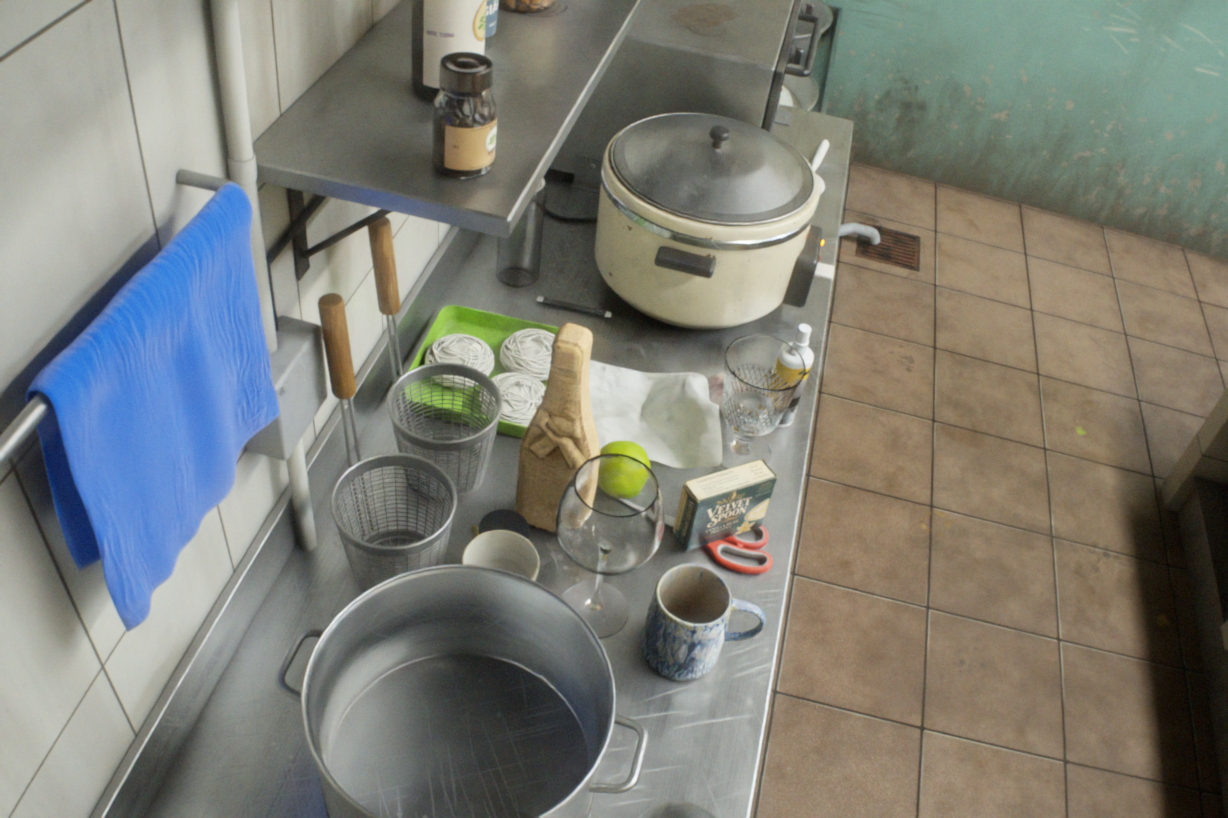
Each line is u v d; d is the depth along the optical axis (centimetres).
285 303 101.7
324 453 119.3
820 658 208.4
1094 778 193.7
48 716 74.7
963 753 195.5
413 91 95.3
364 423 131.0
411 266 138.1
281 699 103.2
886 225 327.7
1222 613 210.7
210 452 78.2
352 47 100.7
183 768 96.3
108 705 84.0
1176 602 228.5
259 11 81.4
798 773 189.3
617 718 87.0
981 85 325.3
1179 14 293.4
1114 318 306.9
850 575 224.7
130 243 72.3
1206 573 226.0
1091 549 237.7
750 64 156.1
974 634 216.6
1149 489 254.6
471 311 146.5
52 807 77.5
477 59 81.4
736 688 110.6
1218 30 293.0
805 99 248.4
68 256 65.4
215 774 96.4
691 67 158.6
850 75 334.3
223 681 103.7
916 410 265.9
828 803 185.4
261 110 86.5
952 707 202.9
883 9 317.1
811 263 148.1
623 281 148.4
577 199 174.5
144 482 70.4
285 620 110.0
